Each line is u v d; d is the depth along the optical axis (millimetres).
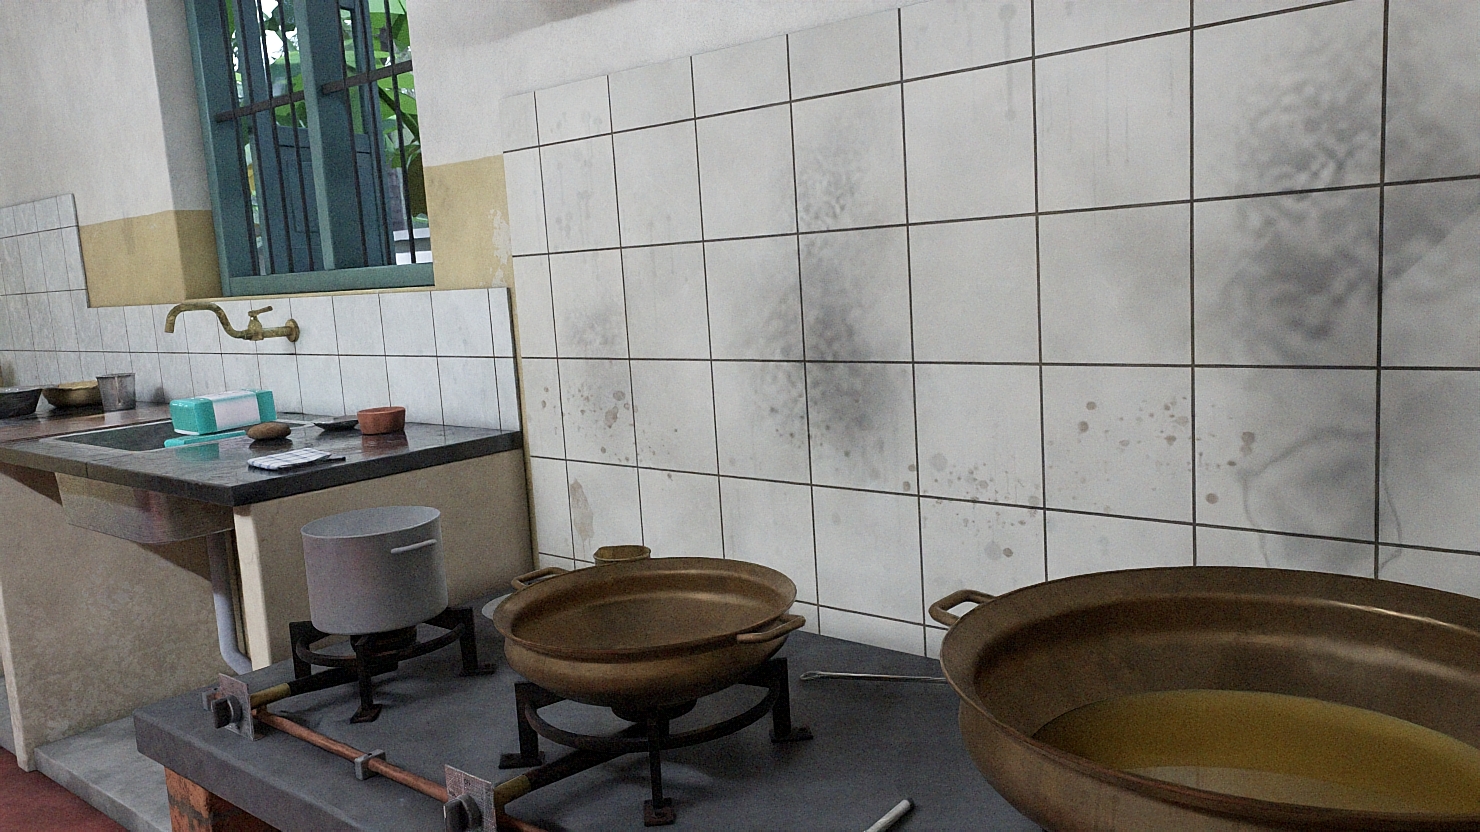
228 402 2621
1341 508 1303
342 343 2669
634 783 1351
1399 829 729
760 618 1501
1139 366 1431
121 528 2425
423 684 1728
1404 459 1255
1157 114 1373
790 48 1710
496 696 1659
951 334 1599
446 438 2238
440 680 1740
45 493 2852
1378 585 1166
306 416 2775
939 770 1336
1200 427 1392
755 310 1827
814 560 1823
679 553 2025
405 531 1653
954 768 1339
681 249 1915
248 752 1518
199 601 3150
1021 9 1466
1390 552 1277
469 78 2237
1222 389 1369
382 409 2440
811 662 1715
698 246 1888
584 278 2084
